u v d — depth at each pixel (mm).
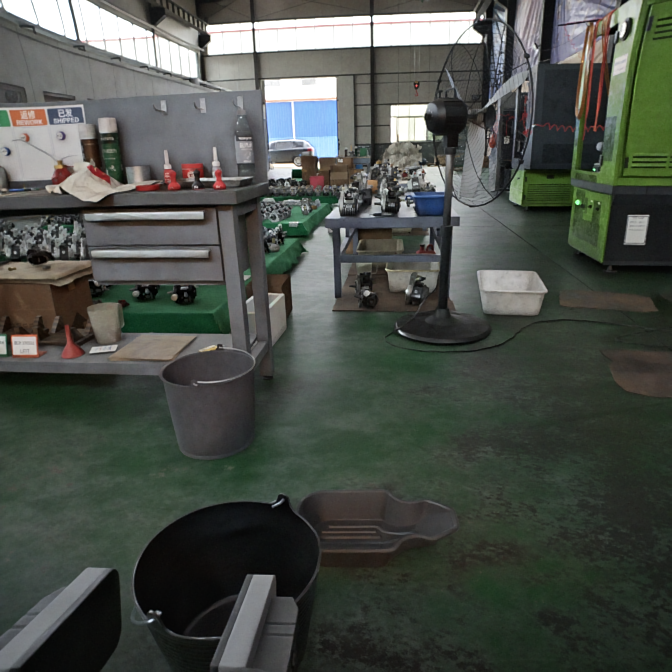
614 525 1281
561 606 1057
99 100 1894
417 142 28012
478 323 2673
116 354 1936
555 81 6543
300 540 1023
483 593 1099
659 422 1750
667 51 3176
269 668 98
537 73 6533
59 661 104
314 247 5144
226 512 1066
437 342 2486
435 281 3356
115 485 1496
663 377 2078
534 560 1183
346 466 1557
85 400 2025
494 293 2870
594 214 3867
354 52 26873
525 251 4645
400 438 1700
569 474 1492
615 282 3539
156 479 1521
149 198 1596
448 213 2494
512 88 2106
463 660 950
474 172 2495
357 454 1616
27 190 1933
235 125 1880
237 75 27827
